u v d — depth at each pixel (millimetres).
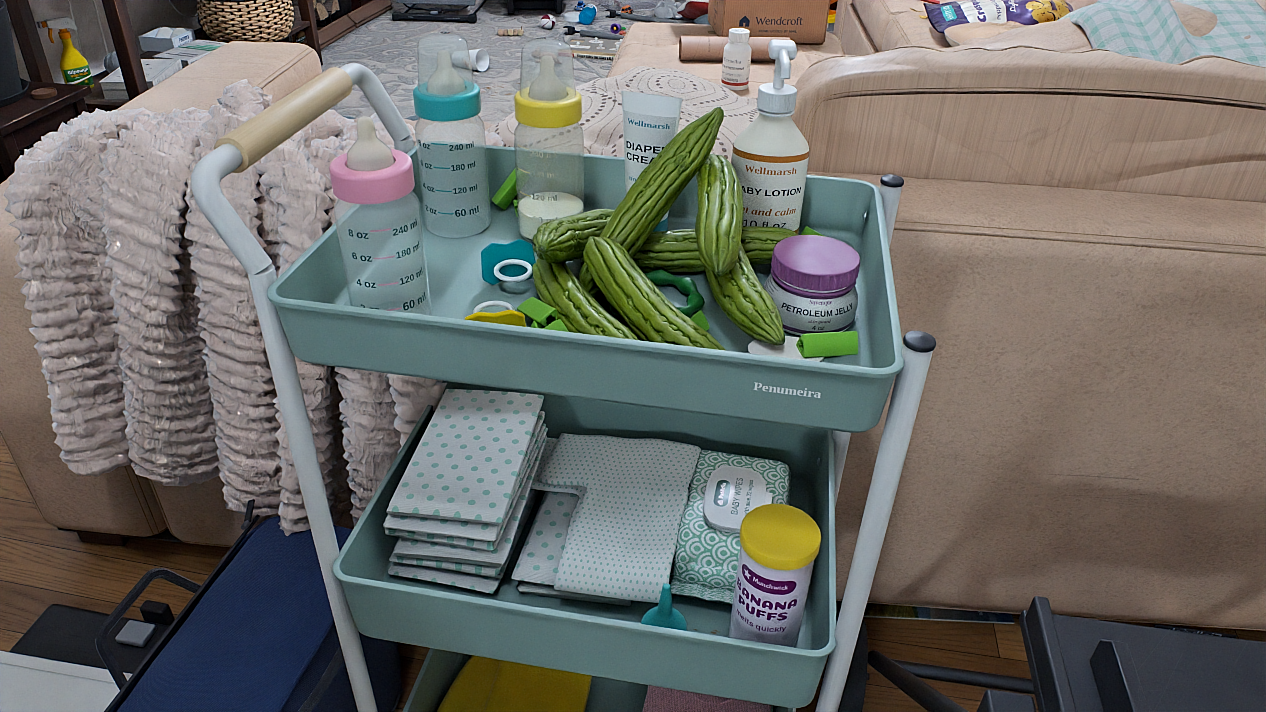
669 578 830
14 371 1203
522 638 784
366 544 844
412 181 638
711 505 886
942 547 1248
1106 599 1284
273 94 1654
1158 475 1143
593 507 910
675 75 1651
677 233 763
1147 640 748
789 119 747
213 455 1191
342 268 727
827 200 833
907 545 1252
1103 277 991
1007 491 1179
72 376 1078
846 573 1295
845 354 625
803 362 572
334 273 714
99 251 1072
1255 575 1232
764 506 748
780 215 778
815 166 1112
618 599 858
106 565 1423
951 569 1273
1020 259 988
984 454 1146
